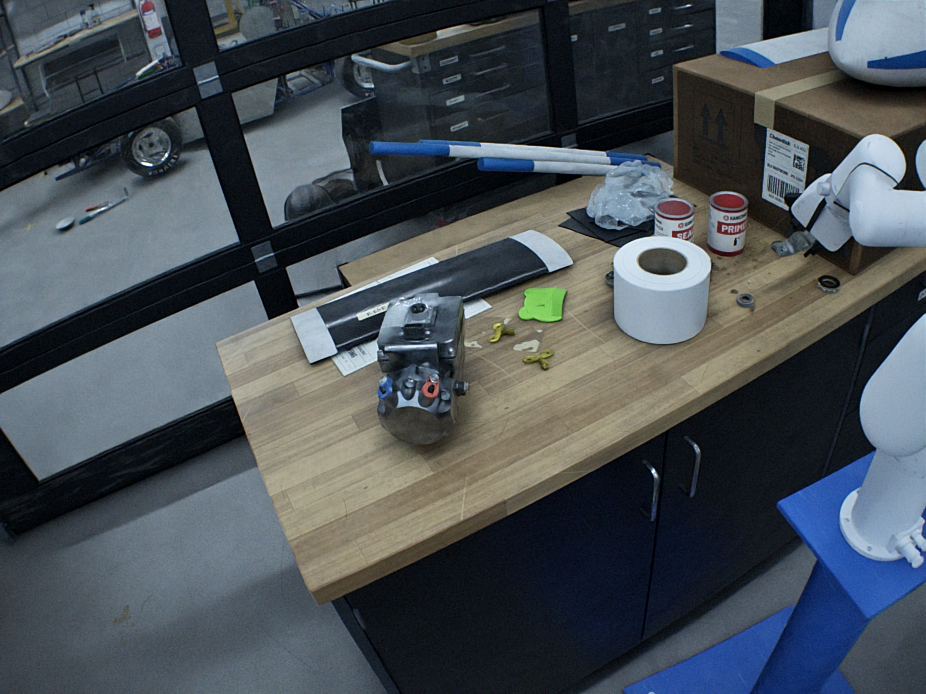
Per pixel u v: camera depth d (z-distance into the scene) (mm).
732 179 1323
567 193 2074
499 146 1864
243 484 2171
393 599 929
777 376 1111
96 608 1826
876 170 764
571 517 1024
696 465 1055
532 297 1191
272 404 1084
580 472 933
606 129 2370
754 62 1279
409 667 1058
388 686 1064
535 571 1064
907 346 561
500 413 1004
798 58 1313
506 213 2024
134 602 1839
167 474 2244
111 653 1699
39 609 1827
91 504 2168
